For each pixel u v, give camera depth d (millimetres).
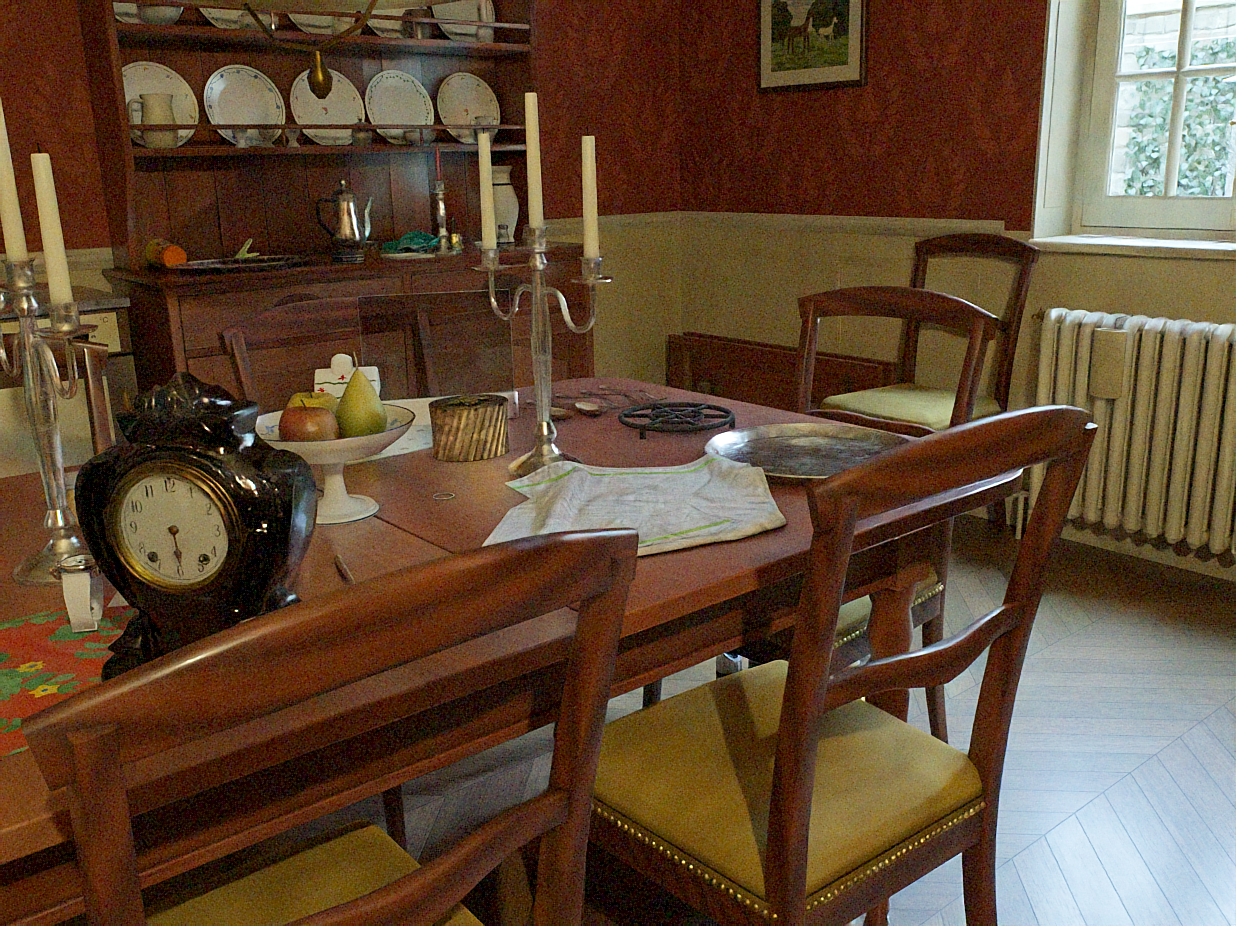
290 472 944
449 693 1019
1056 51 3359
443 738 1124
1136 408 3138
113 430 2930
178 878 1962
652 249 4600
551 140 4191
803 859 1195
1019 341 3583
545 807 935
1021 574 1331
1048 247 3411
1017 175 3483
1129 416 3214
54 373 1195
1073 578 3237
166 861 956
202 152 3148
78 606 1097
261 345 3107
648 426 1838
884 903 1755
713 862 1282
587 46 4216
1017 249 3432
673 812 1339
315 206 3390
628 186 4467
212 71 3333
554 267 3695
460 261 3443
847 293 2274
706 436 1857
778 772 1165
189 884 1945
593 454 1760
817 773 1376
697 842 1302
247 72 3392
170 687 638
